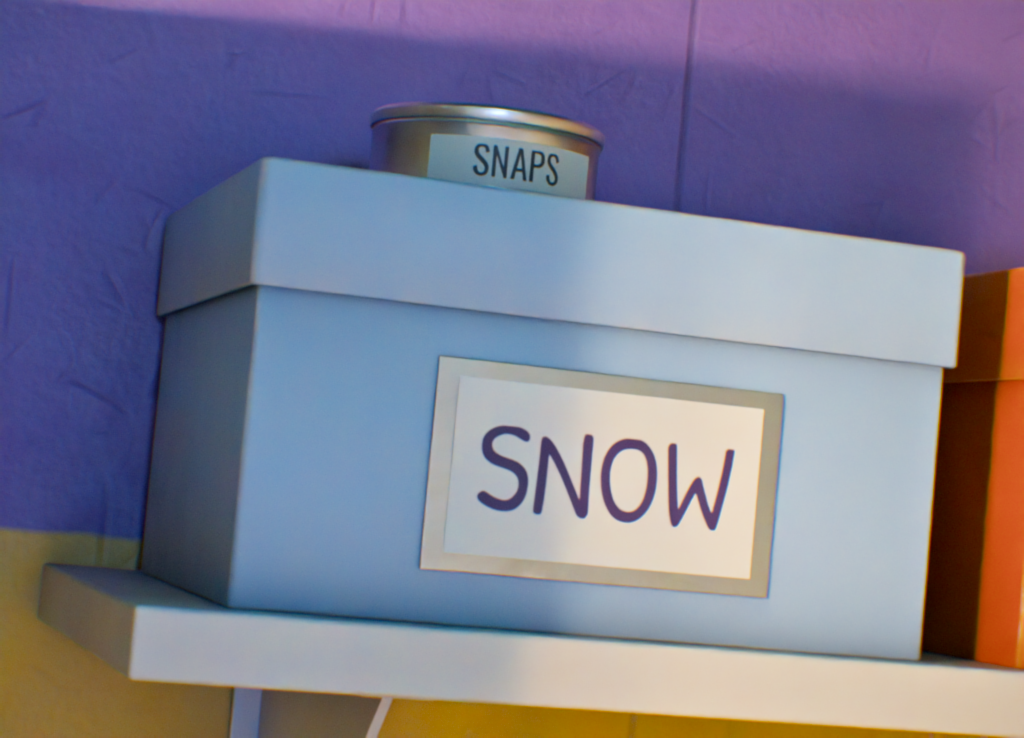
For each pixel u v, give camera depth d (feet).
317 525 1.983
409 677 1.956
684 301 2.083
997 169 2.909
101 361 2.539
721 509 2.091
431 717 2.647
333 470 1.989
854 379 2.143
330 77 2.634
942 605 2.342
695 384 2.090
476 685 1.975
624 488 2.063
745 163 2.797
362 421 1.998
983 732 2.131
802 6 2.829
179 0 2.580
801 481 2.123
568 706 2.002
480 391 2.025
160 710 2.547
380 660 1.948
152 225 2.562
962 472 2.333
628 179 2.748
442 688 1.965
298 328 1.984
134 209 2.556
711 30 2.789
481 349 2.033
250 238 1.984
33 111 2.524
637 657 2.023
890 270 2.147
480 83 2.692
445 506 2.014
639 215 2.072
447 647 1.967
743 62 2.801
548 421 2.044
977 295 2.323
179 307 2.341
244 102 2.600
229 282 2.062
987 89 2.908
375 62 2.651
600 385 2.062
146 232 2.560
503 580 2.032
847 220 2.839
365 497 1.996
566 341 2.058
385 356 2.006
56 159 2.530
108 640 1.998
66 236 2.531
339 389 1.993
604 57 2.743
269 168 1.971
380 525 2.000
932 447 2.165
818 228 2.826
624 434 2.065
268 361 1.975
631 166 2.749
